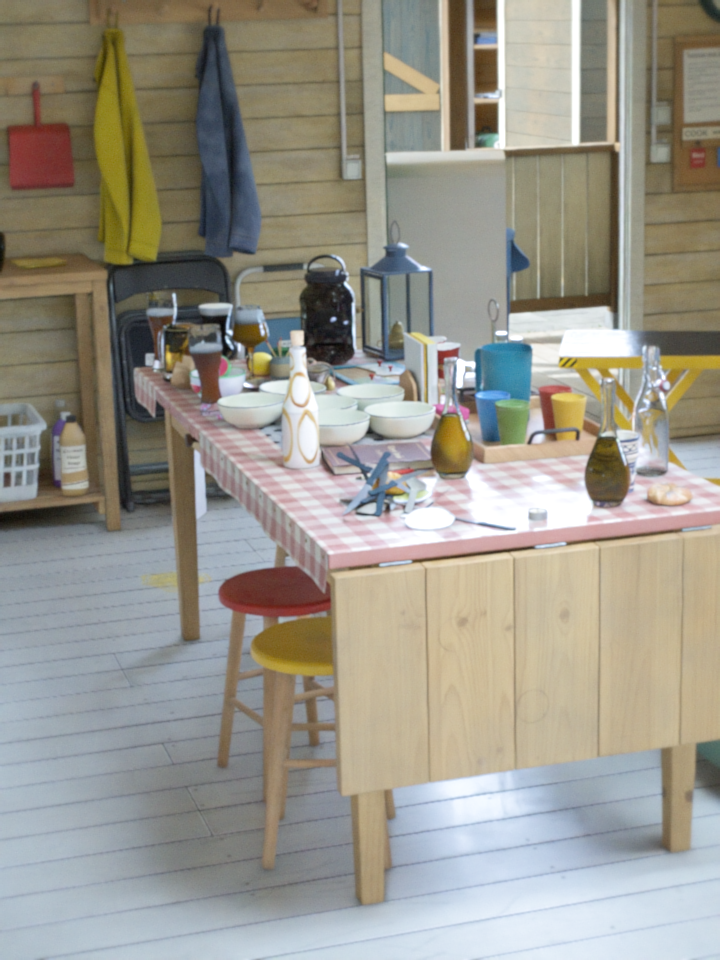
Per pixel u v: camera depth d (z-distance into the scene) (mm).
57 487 6370
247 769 4271
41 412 6583
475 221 7153
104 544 6107
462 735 3435
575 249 9655
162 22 6376
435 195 7137
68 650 5101
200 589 5606
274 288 6730
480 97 14192
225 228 6363
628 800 4050
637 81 6945
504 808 4027
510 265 8175
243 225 6369
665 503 3545
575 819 3964
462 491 3700
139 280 6454
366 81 6641
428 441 4129
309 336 5006
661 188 7089
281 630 3830
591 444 3964
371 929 3516
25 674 4925
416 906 3600
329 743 4409
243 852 3852
